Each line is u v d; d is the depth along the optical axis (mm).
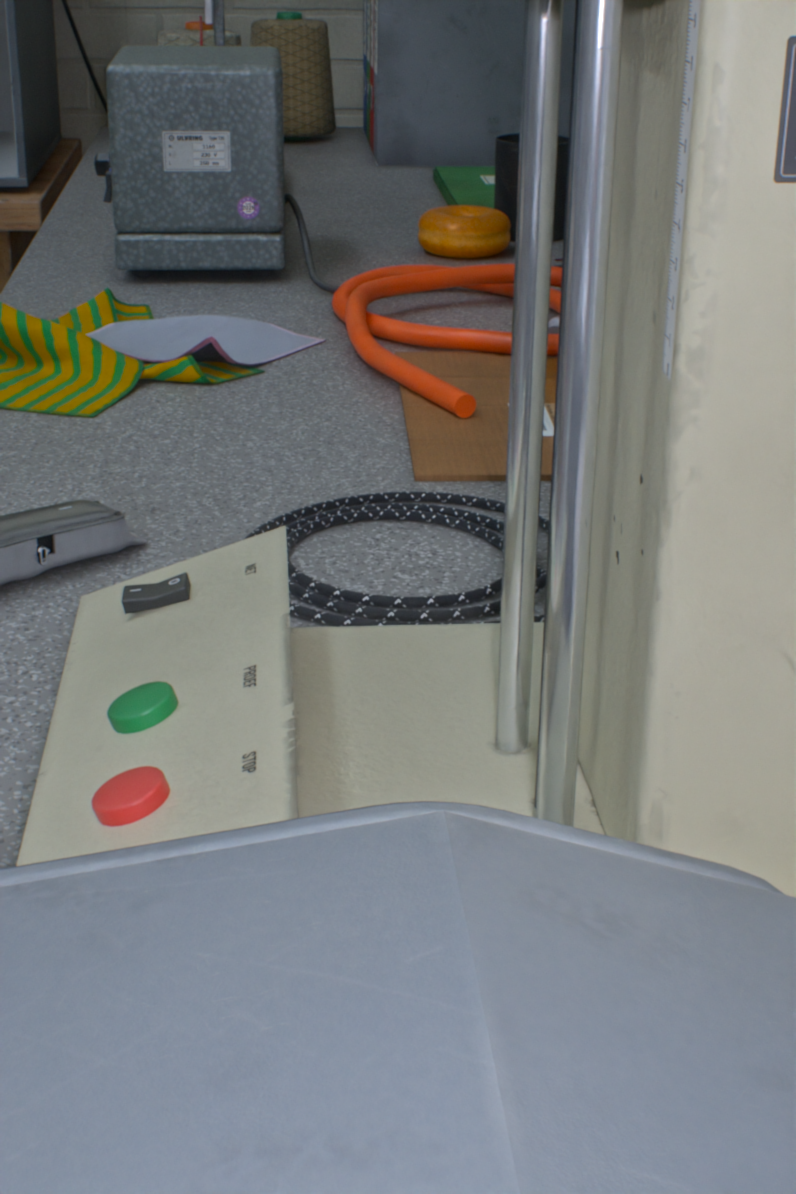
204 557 690
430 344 1344
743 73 408
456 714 636
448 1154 234
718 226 423
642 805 494
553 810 515
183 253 1543
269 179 1522
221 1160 240
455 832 311
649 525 473
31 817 534
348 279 1581
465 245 1654
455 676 666
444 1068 251
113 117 1491
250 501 1022
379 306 1484
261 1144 242
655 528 466
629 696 504
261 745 525
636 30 478
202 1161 240
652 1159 241
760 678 475
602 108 433
